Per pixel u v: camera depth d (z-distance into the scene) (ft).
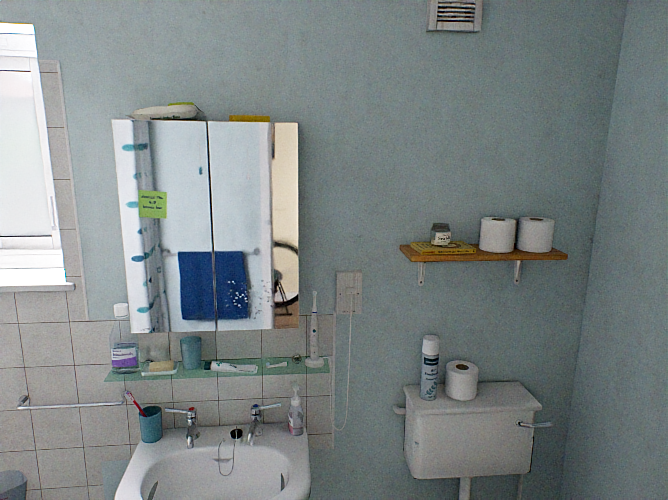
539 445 6.352
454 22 4.943
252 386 5.765
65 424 5.640
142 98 4.925
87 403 5.413
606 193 5.524
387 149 5.284
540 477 6.467
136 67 4.855
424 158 5.346
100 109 4.910
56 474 5.770
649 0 4.882
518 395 5.748
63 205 5.086
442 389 5.849
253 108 5.051
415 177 5.385
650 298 4.891
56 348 5.425
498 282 5.772
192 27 4.822
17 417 5.563
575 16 5.163
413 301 5.721
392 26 5.003
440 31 5.013
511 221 5.215
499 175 5.475
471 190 5.482
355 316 5.691
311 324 5.378
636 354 5.095
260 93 5.024
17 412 5.550
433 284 5.696
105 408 5.644
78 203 5.096
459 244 5.348
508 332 5.936
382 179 5.353
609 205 5.476
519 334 5.957
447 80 5.181
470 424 5.536
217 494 5.317
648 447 4.958
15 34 5.170
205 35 4.850
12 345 5.369
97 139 4.972
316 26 4.932
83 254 5.220
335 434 6.021
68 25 4.715
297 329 5.657
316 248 5.458
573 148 5.488
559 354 6.074
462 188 5.467
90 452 5.750
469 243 5.624
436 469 5.628
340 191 5.338
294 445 5.462
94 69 4.823
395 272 5.616
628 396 5.224
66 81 4.823
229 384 5.730
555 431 6.327
